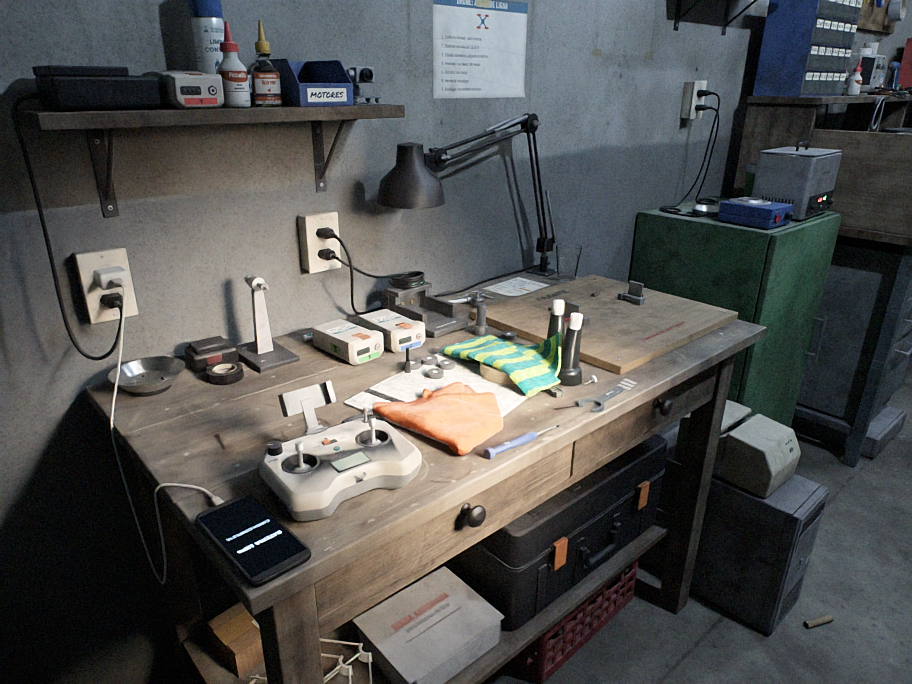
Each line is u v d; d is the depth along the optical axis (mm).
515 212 1698
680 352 1243
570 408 1027
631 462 1422
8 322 999
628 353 1191
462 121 1486
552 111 1678
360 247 1400
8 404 1032
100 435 1145
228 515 755
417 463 820
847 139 2040
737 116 2341
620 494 1420
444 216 1536
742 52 2231
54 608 1182
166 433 948
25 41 910
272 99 1046
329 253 1273
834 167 1971
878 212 2026
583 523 1343
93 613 1236
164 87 947
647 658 1530
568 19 1618
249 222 1213
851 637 1591
